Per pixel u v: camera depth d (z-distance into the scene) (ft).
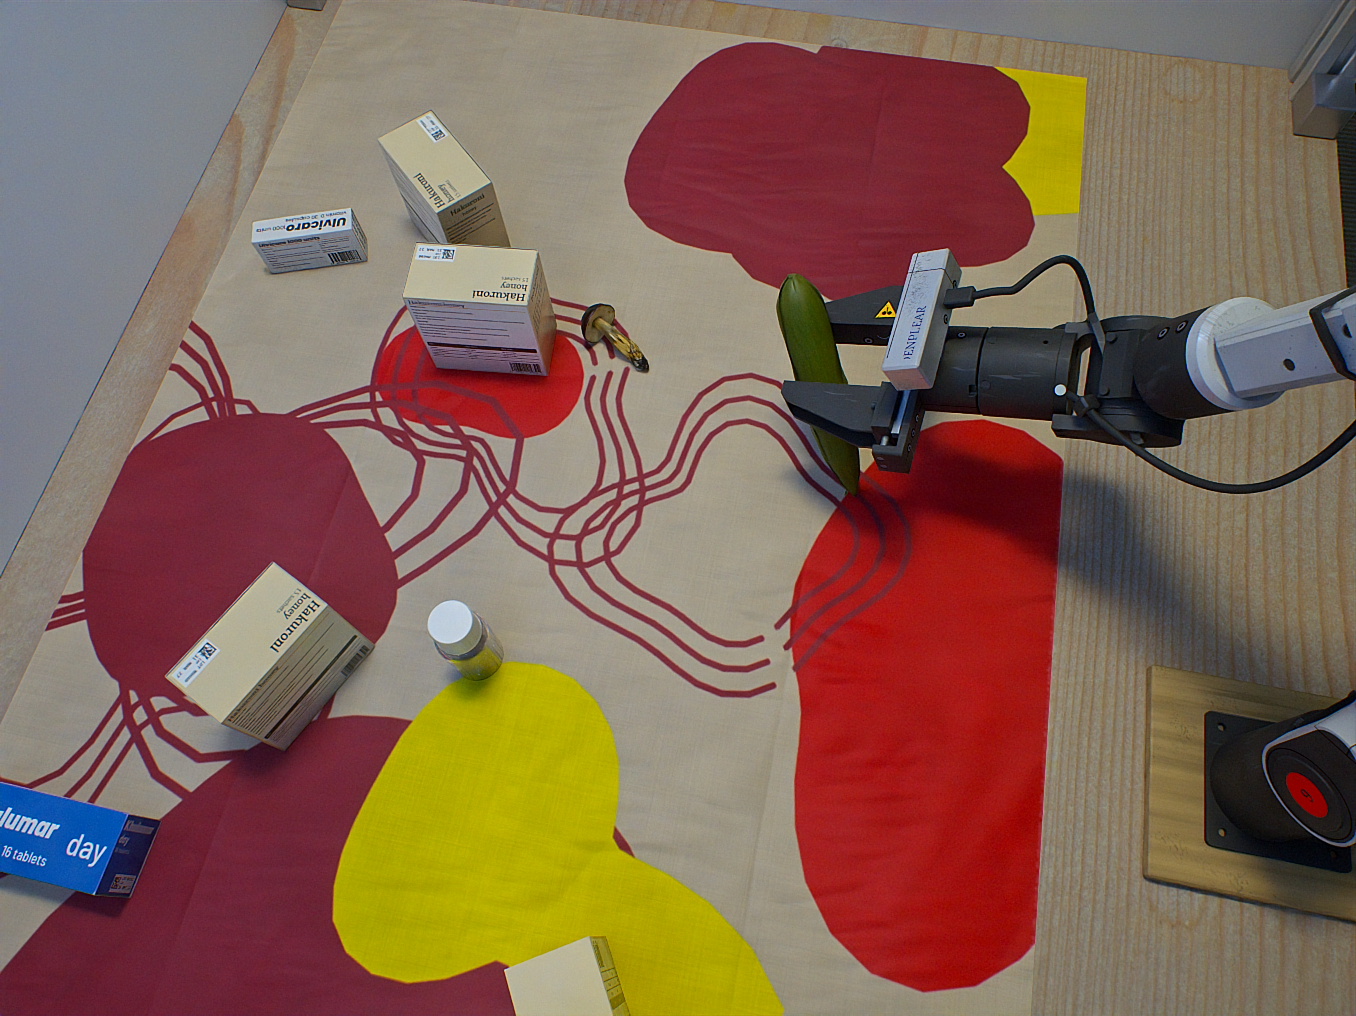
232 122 3.091
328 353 2.737
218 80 3.005
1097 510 2.484
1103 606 2.385
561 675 2.356
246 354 2.744
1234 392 1.663
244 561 2.498
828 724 2.291
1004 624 2.372
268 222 2.745
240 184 2.991
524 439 2.612
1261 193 2.860
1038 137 2.965
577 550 2.482
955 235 2.831
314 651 2.158
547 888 2.168
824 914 2.130
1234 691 2.259
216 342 2.763
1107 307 2.722
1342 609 2.364
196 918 2.165
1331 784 1.711
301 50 3.206
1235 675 2.309
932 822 2.198
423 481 2.572
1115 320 1.942
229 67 3.046
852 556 2.453
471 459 2.593
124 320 2.784
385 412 2.657
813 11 3.196
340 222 2.736
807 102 3.048
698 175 2.947
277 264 2.813
